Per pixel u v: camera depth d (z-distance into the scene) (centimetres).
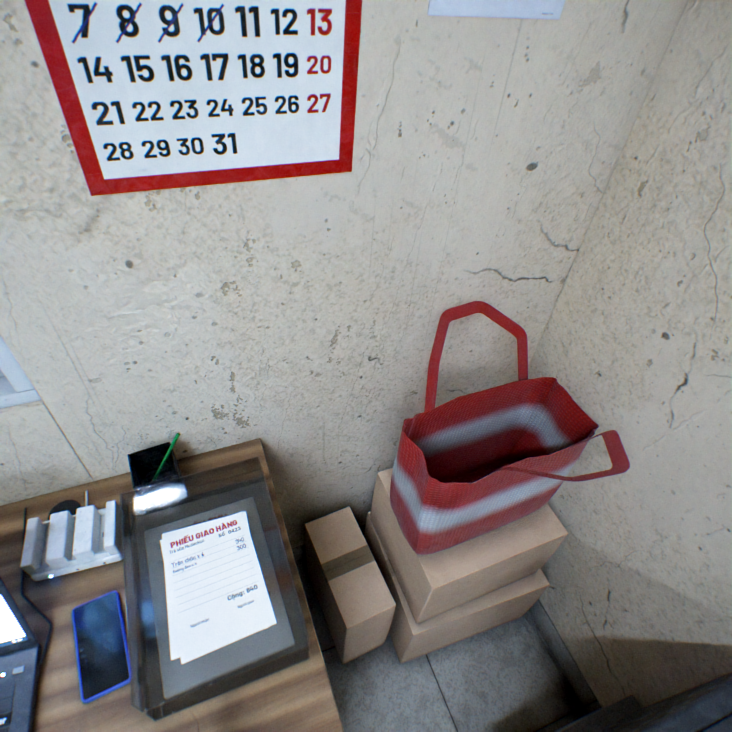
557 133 84.9
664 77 82.1
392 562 137.9
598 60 77.9
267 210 75.5
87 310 76.3
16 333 74.8
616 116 86.8
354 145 73.2
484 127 78.9
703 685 95.0
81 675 79.5
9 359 78.5
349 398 116.6
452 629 138.9
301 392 108.7
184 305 82.1
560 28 72.0
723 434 86.2
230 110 63.6
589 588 131.4
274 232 78.6
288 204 76.0
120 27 53.9
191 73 59.2
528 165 87.4
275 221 77.3
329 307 94.0
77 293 73.8
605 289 103.8
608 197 97.9
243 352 94.2
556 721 143.3
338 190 77.4
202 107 62.2
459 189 85.7
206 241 75.4
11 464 92.9
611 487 115.2
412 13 63.6
